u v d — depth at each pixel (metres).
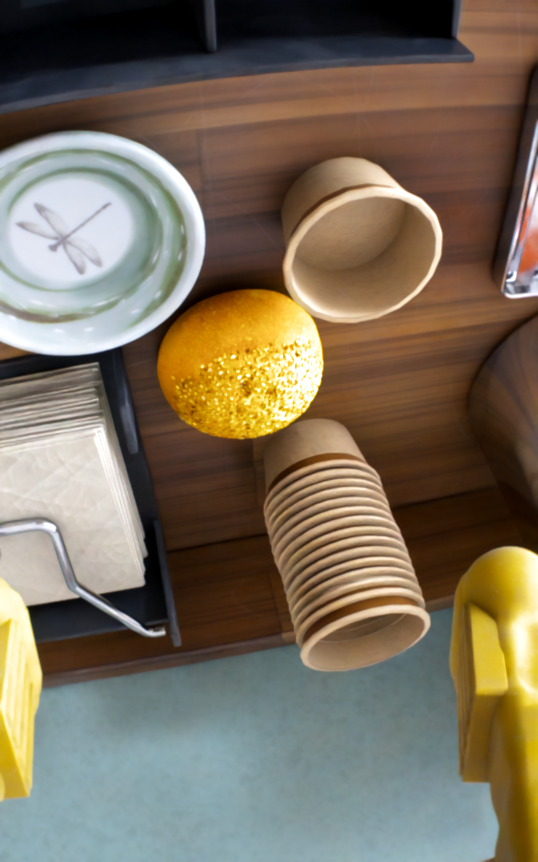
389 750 0.394
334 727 0.404
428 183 0.299
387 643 0.364
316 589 0.333
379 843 0.360
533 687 0.117
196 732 0.402
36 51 0.198
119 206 0.267
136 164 0.249
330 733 0.402
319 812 0.372
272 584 0.443
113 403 0.349
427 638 0.438
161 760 0.391
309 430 0.389
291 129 0.268
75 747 0.395
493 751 0.115
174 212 0.267
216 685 0.421
